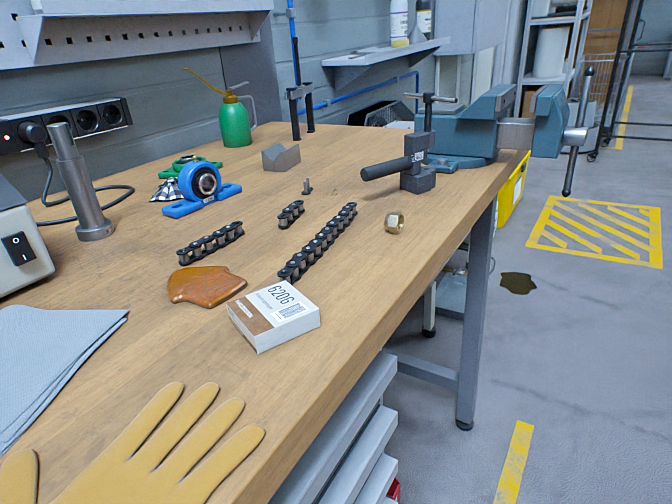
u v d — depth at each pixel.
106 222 0.664
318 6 1.459
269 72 1.313
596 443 1.327
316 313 0.418
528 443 1.339
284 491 0.425
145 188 0.850
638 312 1.856
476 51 2.267
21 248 0.505
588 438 1.343
